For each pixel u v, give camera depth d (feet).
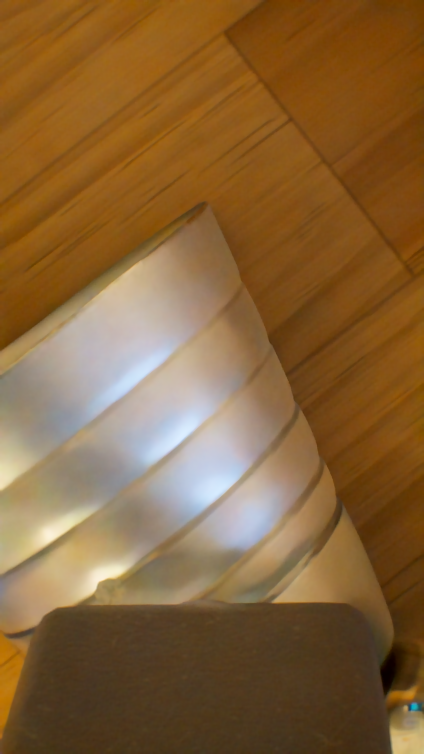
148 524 0.530
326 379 0.687
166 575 0.537
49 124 0.684
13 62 0.682
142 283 0.525
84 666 0.350
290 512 0.561
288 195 0.682
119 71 0.681
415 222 0.681
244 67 0.679
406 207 0.681
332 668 0.347
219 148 0.682
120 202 0.685
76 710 0.330
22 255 0.688
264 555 0.550
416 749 0.565
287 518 0.559
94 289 0.680
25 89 0.683
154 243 0.657
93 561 0.532
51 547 0.530
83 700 0.334
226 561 0.543
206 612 0.377
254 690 0.337
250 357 0.561
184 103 0.681
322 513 0.575
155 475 0.528
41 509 0.522
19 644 0.576
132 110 0.682
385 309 0.684
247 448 0.549
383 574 0.692
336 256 0.683
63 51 0.681
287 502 0.560
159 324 0.528
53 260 0.688
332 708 0.328
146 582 0.536
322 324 0.686
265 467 0.554
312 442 0.590
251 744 0.314
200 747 0.314
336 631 0.366
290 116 0.680
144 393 0.524
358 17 0.676
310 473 0.577
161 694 0.336
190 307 0.539
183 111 0.681
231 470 0.543
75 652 0.357
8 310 0.690
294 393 0.688
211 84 0.680
